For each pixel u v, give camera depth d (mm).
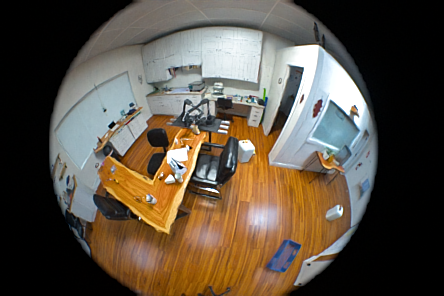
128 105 2386
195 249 1003
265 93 2478
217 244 1077
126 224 1056
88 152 1187
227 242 1096
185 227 1259
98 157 1511
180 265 751
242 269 702
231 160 1021
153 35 1301
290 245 826
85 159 1075
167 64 2210
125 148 2156
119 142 1919
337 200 1006
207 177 1373
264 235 1107
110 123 1800
